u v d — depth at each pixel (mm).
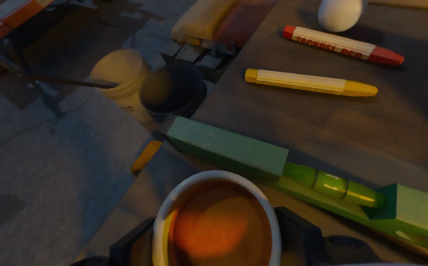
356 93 154
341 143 145
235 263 86
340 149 143
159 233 85
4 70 1782
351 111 156
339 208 108
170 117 135
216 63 1173
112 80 1109
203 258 89
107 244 142
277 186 124
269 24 231
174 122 133
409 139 137
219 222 96
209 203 101
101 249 141
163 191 153
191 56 1251
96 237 146
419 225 81
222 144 117
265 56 206
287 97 175
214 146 118
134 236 73
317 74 181
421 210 83
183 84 1010
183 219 99
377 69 171
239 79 196
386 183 127
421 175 125
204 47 1246
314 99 168
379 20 200
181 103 1135
